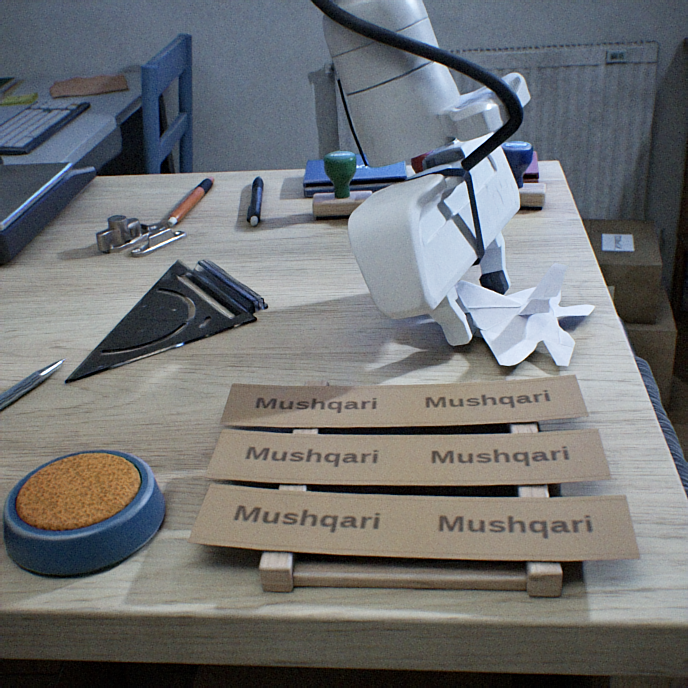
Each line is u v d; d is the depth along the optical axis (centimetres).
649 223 224.0
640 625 42.0
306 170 99.1
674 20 226.7
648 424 55.8
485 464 50.5
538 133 236.2
